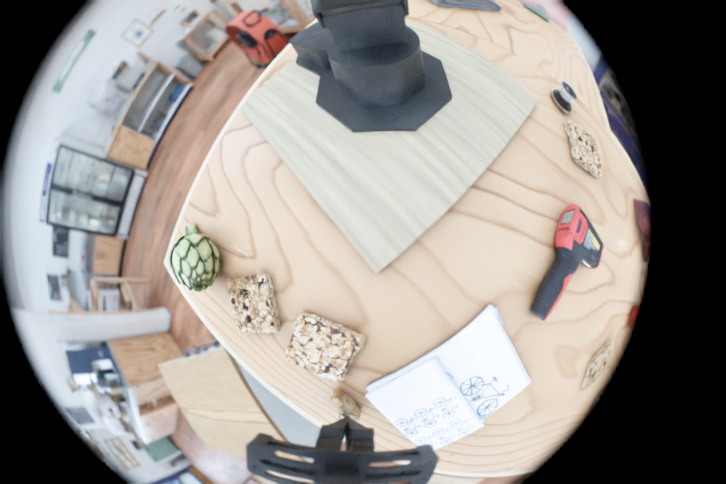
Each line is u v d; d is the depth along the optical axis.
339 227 0.259
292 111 0.315
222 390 0.549
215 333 0.328
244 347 0.301
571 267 0.120
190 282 0.261
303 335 0.247
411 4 0.286
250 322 0.281
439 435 0.155
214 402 0.559
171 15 1.495
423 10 0.273
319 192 0.274
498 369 0.156
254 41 1.428
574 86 0.120
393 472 0.065
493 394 0.148
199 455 1.559
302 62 0.320
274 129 0.321
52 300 1.244
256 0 2.118
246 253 0.322
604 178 0.103
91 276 2.014
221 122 1.951
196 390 0.602
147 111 2.165
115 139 1.809
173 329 1.830
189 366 0.625
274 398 0.571
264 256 0.308
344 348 0.226
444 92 0.221
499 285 0.189
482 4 0.194
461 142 0.216
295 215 0.300
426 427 0.167
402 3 0.122
